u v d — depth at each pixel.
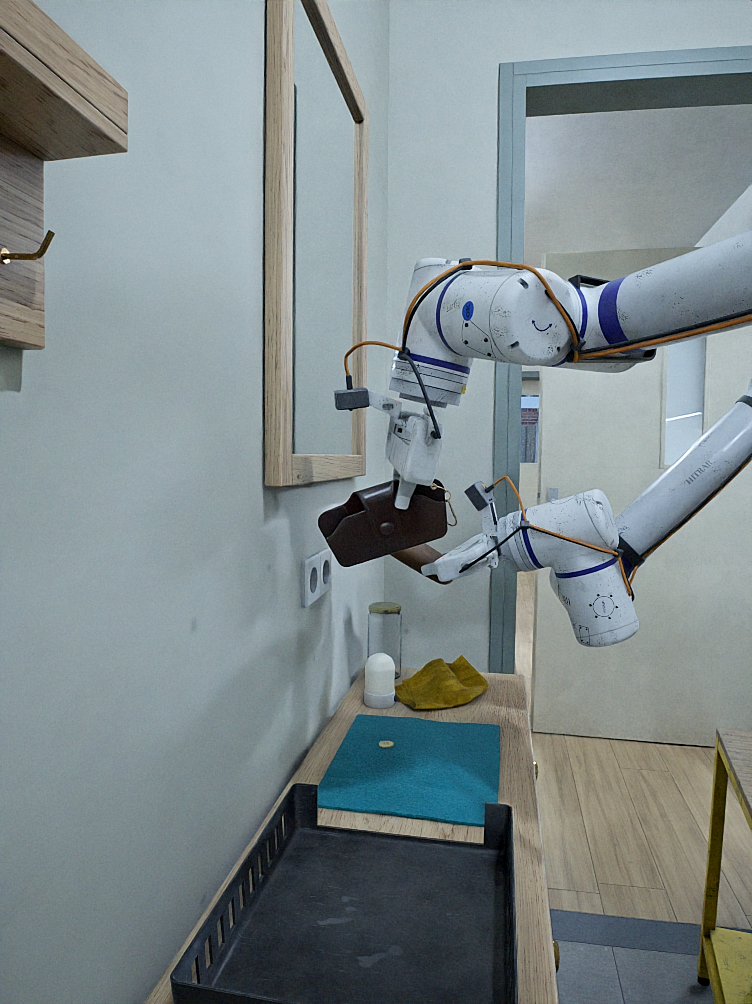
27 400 0.387
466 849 0.706
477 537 1.167
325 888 0.641
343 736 1.009
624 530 1.102
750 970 1.323
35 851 0.398
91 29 0.431
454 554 1.037
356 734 1.007
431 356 0.785
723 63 1.404
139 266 0.504
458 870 0.671
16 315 0.354
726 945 1.398
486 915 0.603
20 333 0.357
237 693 0.719
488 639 1.605
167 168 0.541
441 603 1.620
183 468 0.585
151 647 0.536
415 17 1.534
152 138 0.515
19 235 0.354
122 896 0.495
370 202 1.375
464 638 1.616
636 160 2.744
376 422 1.498
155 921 0.545
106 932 0.473
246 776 0.749
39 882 0.401
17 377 0.378
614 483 2.747
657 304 0.647
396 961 0.545
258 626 0.780
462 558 1.011
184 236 0.575
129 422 0.497
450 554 1.050
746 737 1.391
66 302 0.419
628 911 1.728
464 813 0.781
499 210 1.518
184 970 0.474
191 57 0.574
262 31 0.740
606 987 1.467
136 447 0.508
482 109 1.520
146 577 0.527
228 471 0.684
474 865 0.680
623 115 2.376
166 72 0.532
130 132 0.484
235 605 0.710
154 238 0.525
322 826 0.738
